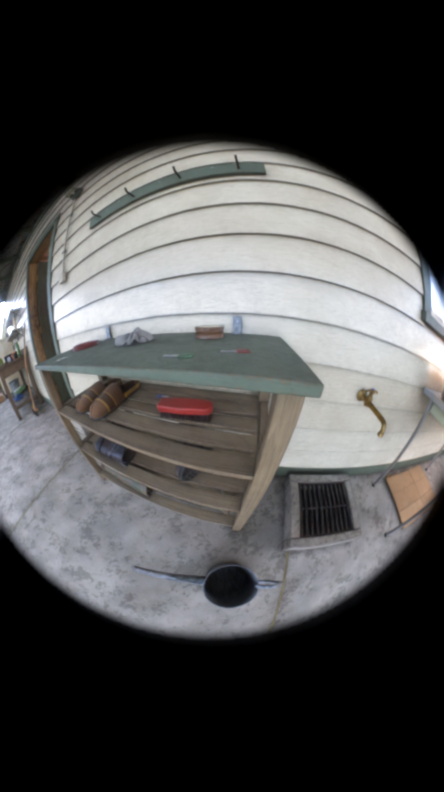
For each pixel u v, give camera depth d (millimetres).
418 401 324
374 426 491
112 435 393
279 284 401
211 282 456
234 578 321
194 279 464
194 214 324
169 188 245
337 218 181
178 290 494
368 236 159
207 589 265
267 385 172
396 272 169
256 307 454
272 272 387
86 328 678
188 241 393
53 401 462
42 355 1184
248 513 393
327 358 456
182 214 329
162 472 543
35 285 765
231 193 243
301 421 602
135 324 606
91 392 518
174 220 347
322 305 383
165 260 441
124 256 446
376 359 380
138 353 292
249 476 291
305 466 718
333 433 590
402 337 281
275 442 226
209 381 190
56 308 685
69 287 573
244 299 454
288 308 425
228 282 443
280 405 195
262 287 421
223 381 185
